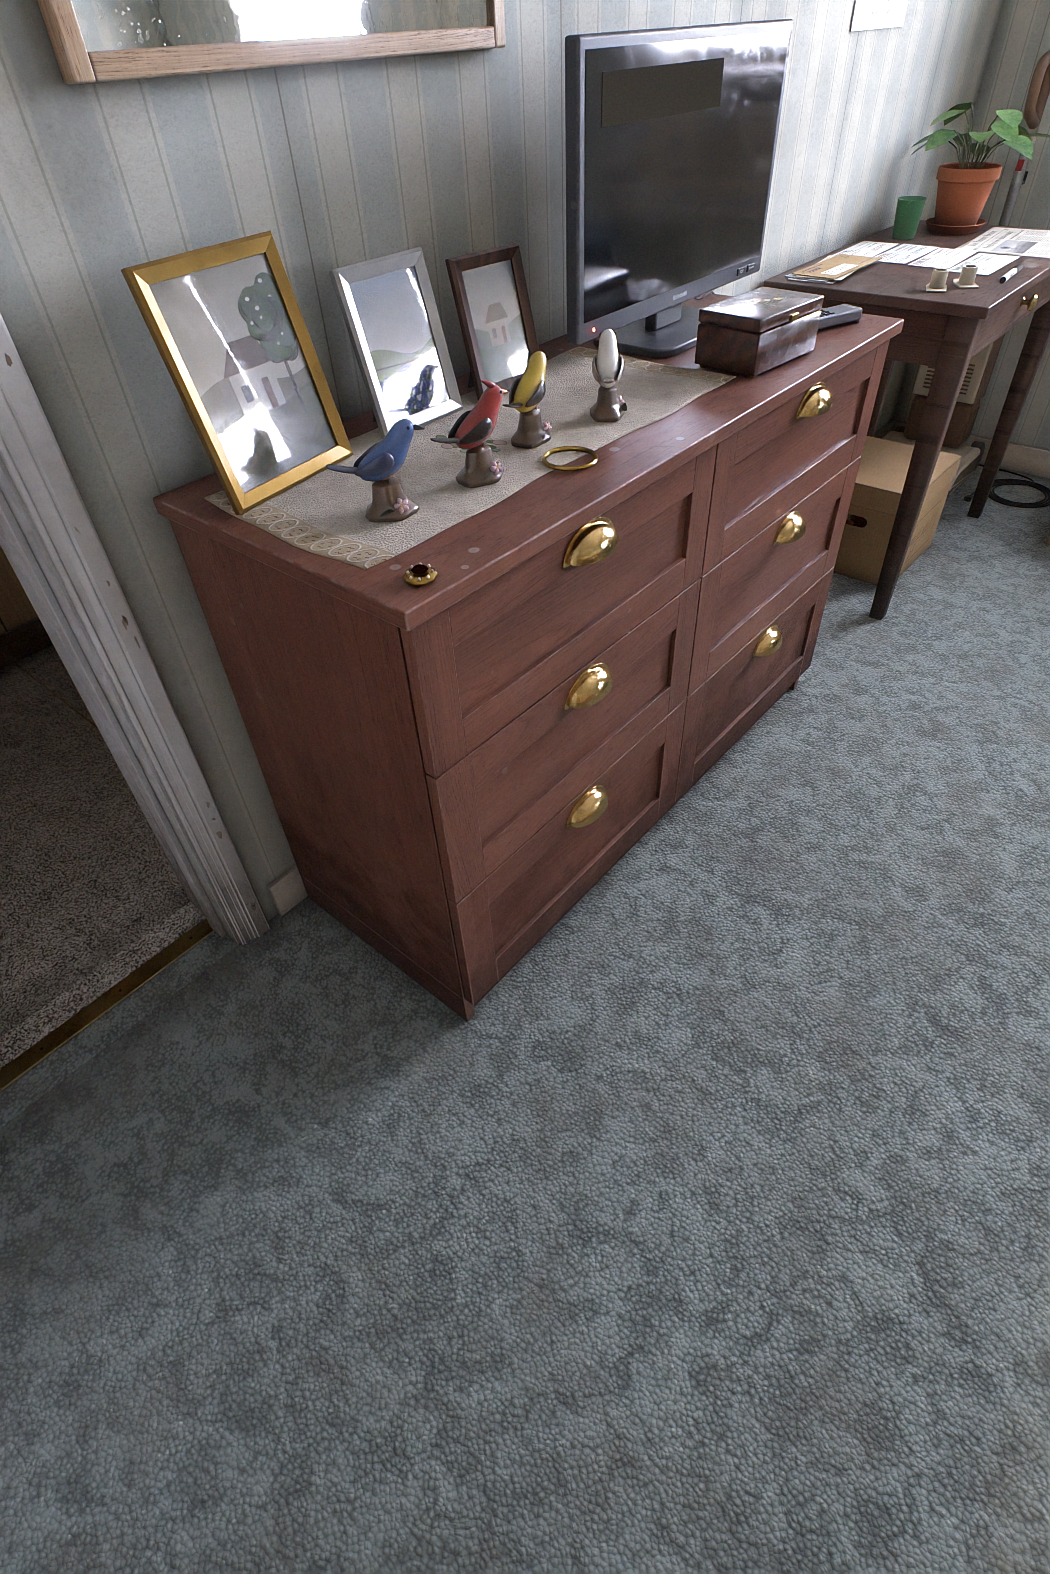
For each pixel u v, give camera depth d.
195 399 0.862
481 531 0.875
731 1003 1.337
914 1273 1.040
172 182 0.870
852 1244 1.068
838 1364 0.974
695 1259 1.065
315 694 1.017
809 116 1.724
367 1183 1.156
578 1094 1.237
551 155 1.244
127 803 1.766
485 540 0.859
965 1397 0.945
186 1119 1.238
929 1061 1.247
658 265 1.257
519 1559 0.863
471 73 1.082
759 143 1.319
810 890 1.501
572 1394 0.966
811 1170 1.139
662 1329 1.009
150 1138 1.219
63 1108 1.260
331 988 1.397
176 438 0.993
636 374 1.233
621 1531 0.875
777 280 1.830
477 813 1.036
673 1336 1.003
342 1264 1.081
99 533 0.971
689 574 1.204
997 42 2.232
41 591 0.989
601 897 1.513
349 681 0.936
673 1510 0.886
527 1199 1.130
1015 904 1.454
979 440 2.792
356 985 1.399
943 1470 0.899
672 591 1.186
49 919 1.539
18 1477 0.933
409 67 1.014
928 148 1.972
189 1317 1.044
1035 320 2.161
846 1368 0.971
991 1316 1.002
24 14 0.724
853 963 1.382
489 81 1.108
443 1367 0.992
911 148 2.145
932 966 1.370
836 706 1.890
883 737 1.803
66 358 0.866
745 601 1.437
